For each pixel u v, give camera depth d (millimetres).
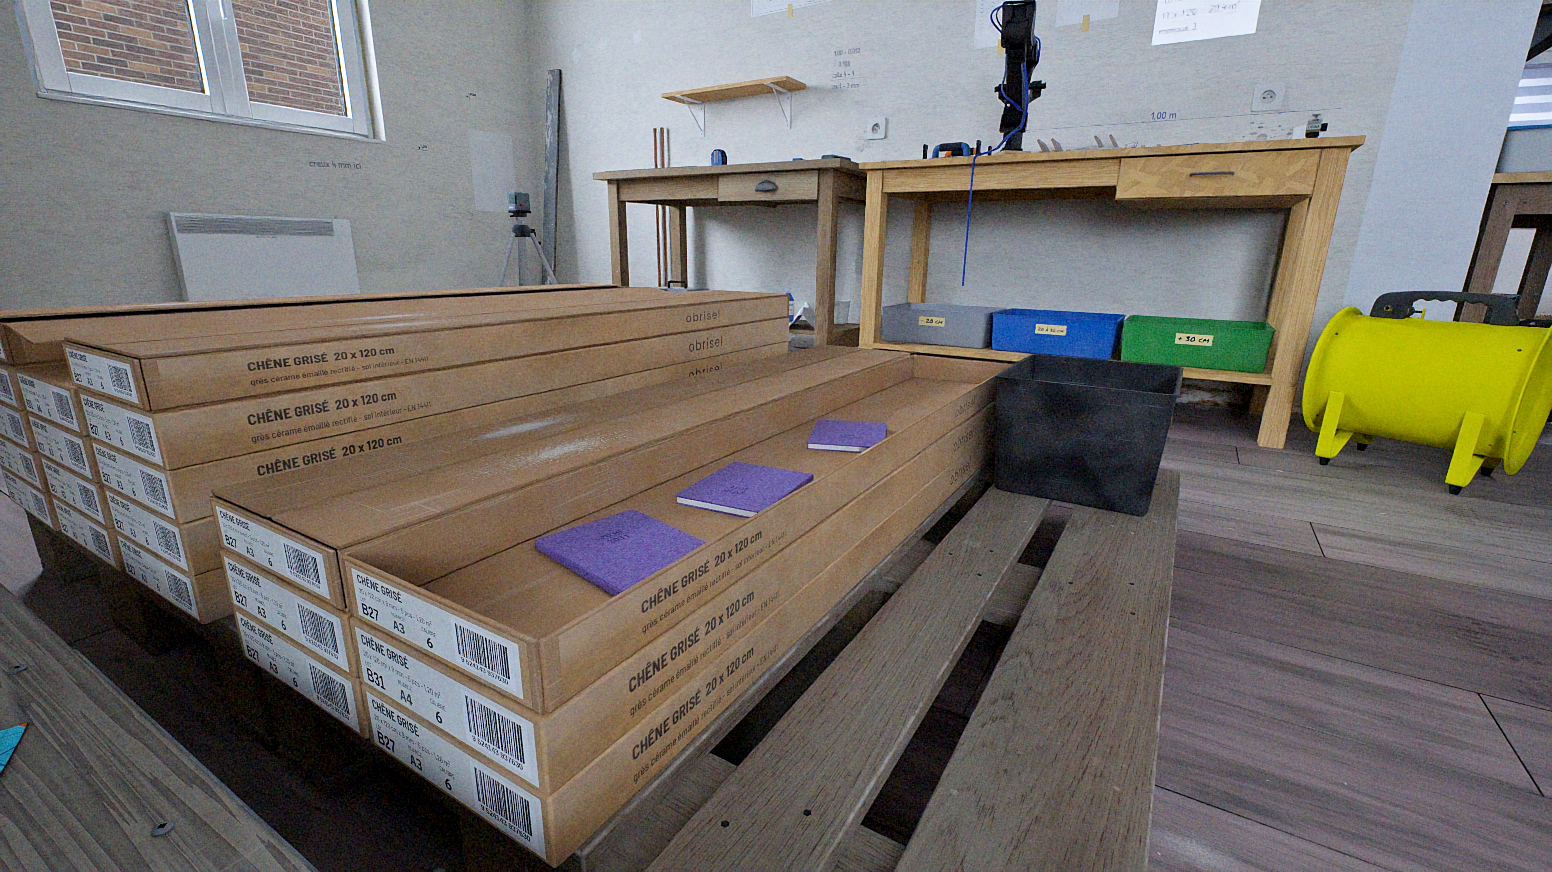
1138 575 864
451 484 645
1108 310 2623
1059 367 1332
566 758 435
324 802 674
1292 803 691
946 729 791
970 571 867
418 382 877
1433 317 2148
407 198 3423
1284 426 1946
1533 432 1665
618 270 3153
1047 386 1070
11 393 897
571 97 3782
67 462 841
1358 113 2133
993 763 542
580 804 453
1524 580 1181
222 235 2733
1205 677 896
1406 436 1705
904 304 2786
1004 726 585
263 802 673
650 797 513
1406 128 2085
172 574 733
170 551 719
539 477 669
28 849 343
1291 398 1923
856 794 509
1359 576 1186
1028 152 2159
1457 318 2252
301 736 679
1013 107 2132
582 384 1125
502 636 413
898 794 695
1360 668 921
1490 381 1523
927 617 757
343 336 792
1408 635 1003
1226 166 1871
